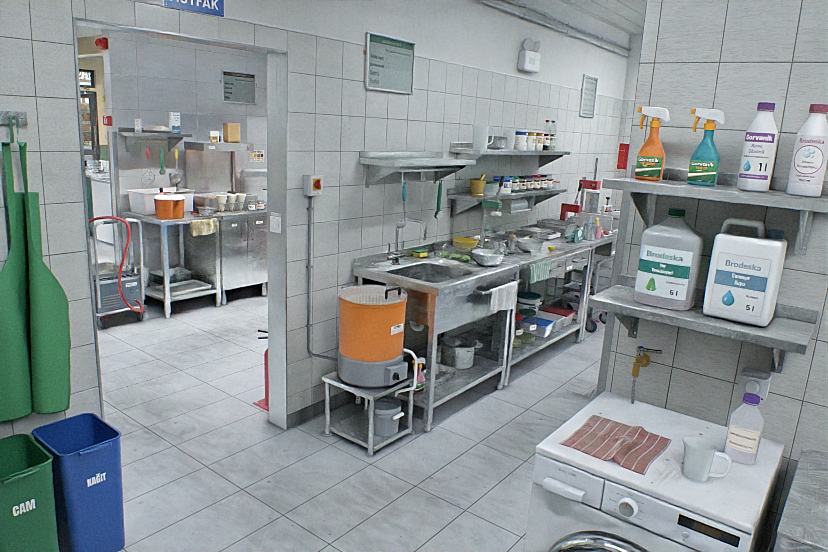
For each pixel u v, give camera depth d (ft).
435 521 9.138
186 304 19.104
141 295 17.130
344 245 12.008
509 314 13.638
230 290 20.946
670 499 5.168
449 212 14.694
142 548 8.170
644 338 6.960
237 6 9.144
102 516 7.775
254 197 20.102
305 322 11.554
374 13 11.457
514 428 12.192
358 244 12.328
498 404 13.242
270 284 11.213
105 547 7.900
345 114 11.362
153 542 8.304
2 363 7.216
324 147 11.101
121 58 17.348
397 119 12.561
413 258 13.444
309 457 10.720
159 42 18.147
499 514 9.386
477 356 14.369
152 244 19.228
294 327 11.351
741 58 5.905
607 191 22.744
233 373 14.105
